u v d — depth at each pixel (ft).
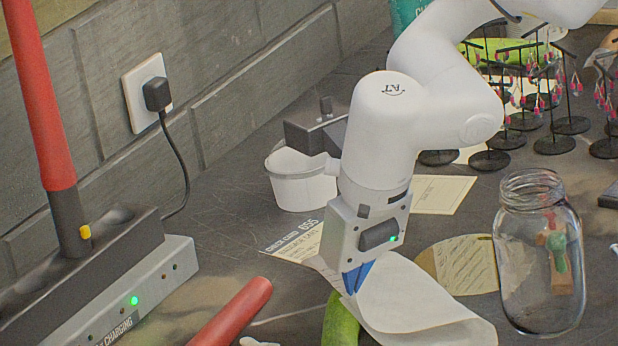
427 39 5.716
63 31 7.029
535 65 7.865
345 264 5.903
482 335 6.148
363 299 6.347
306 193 7.328
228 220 7.416
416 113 5.480
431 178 7.461
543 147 7.542
